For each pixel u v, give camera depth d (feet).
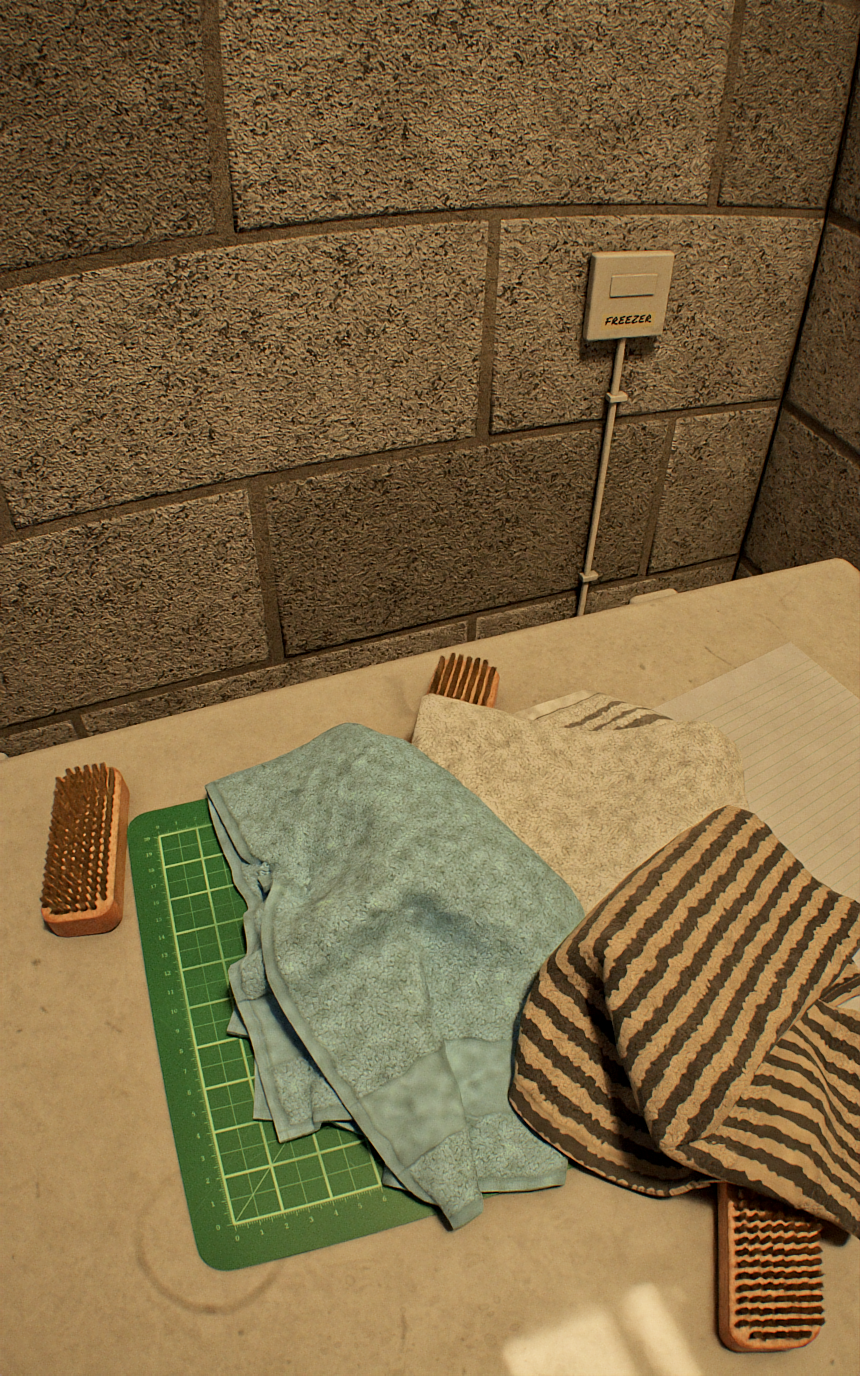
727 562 3.558
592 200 2.229
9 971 1.566
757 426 3.066
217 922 1.662
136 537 2.486
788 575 2.522
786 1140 1.212
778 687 2.173
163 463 2.353
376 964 1.455
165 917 1.665
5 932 1.627
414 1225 1.277
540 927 1.504
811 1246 1.179
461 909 1.477
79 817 1.726
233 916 1.673
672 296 2.546
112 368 2.102
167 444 2.317
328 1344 1.135
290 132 1.835
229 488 2.497
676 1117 1.206
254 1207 1.280
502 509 2.926
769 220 2.447
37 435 2.144
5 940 1.614
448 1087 1.356
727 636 2.311
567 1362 1.119
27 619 2.524
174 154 1.778
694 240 2.422
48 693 2.746
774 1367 1.092
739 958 1.431
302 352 2.277
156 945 1.619
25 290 1.868
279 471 2.521
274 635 2.955
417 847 1.514
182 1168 1.318
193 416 2.289
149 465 2.340
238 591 2.768
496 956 1.495
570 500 3.005
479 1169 1.313
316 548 2.761
